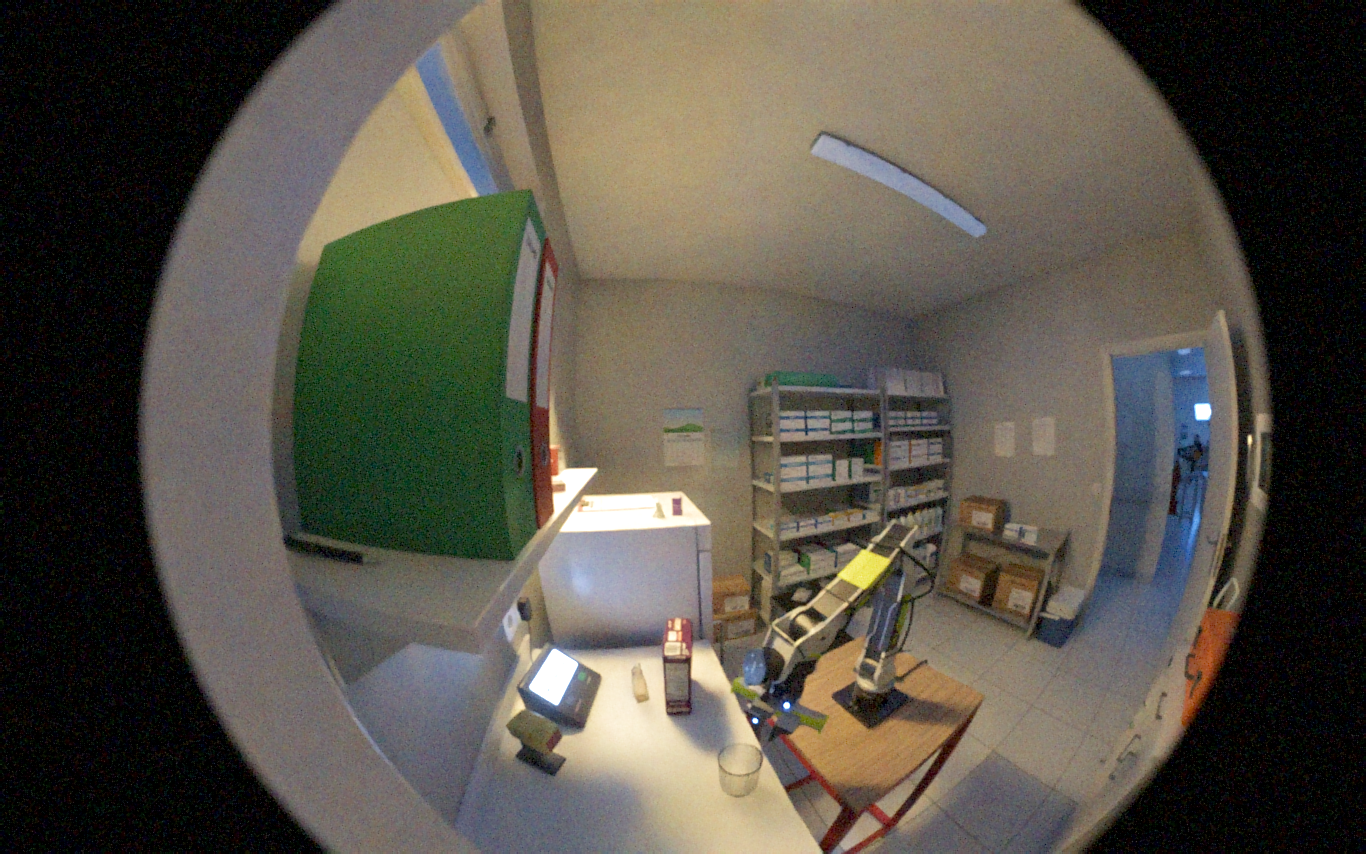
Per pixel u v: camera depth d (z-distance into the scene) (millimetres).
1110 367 950
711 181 1245
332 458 157
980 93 398
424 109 183
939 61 354
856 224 1511
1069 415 1350
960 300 2300
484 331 201
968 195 992
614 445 2257
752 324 2518
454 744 259
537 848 153
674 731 522
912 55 379
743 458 2489
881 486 2281
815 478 2143
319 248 136
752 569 2452
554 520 326
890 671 492
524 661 682
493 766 310
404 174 236
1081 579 1070
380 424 175
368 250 162
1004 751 506
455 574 165
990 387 2110
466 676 400
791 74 603
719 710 594
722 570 2444
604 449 2240
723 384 2454
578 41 421
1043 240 1045
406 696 217
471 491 198
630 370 2287
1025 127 418
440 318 190
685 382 2384
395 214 255
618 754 437
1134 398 1105
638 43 475
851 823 239
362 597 100
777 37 451
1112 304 833
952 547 2479
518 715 385
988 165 736
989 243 1328
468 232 192
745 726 534
